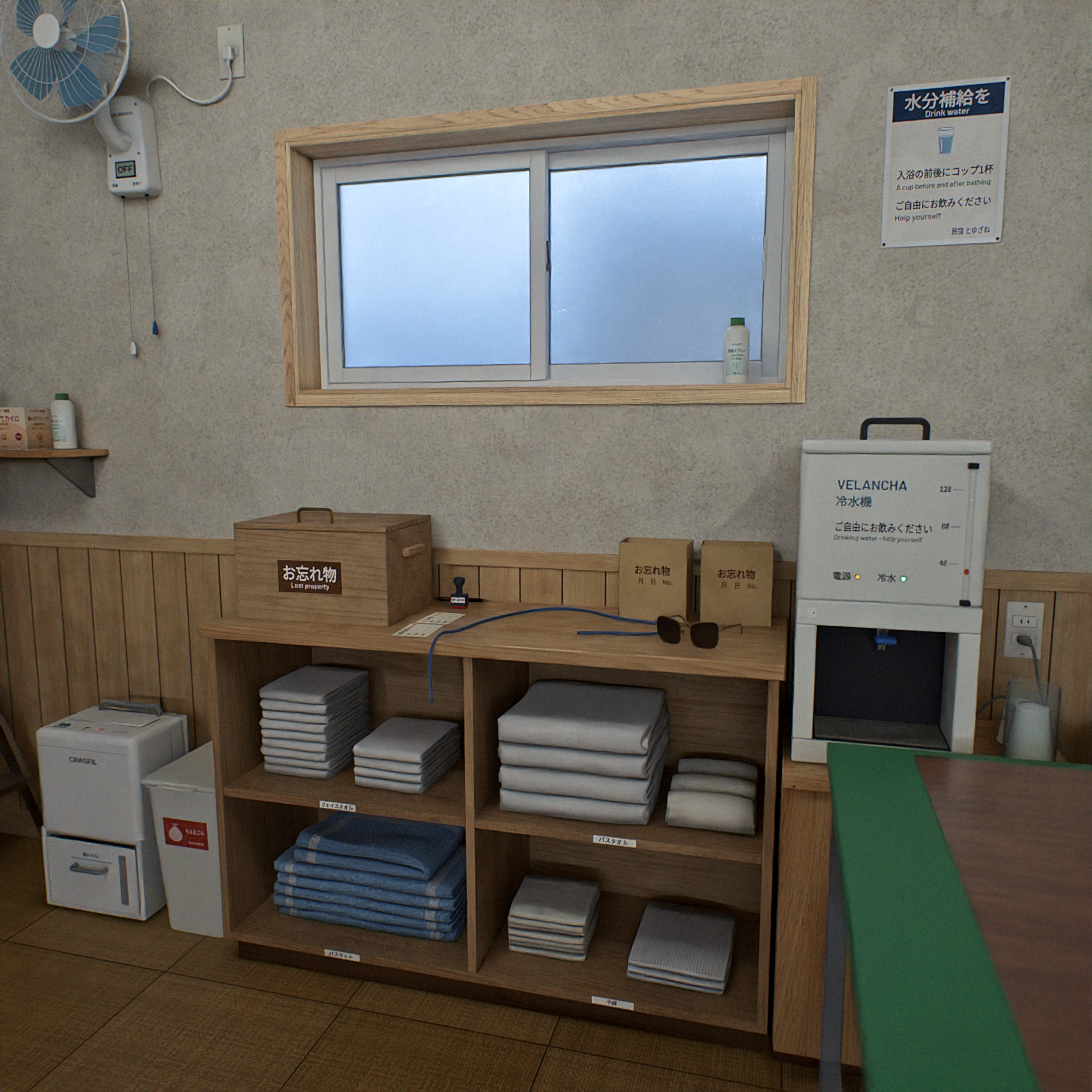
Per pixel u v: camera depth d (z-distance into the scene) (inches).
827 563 59.83
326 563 73.58
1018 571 71.18
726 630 71.66
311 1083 64.65
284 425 87.45
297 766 78.25
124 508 93.86
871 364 72.29
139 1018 71.73
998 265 68.88
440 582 85.18
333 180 87.16
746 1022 66.06
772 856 63.84
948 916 34.92
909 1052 27.39
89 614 96.95
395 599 74.27
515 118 77.05
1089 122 66.02
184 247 87.80
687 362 81.57
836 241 71.76
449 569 84.75
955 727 59.02
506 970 72.25
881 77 69.32
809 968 62.42
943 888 37.02
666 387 76.65
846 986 61.87
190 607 93.28
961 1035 28.14
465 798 70.07
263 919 79.71
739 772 73.64
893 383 72.03
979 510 56.86
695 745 80.13
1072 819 43.34
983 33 67.08
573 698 75.52
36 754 101.64
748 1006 67.77
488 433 81.88
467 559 83.81
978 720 70.95
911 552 58.30
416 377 87.57
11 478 97.34
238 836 78.53
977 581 57.46
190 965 78.75
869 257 71.26
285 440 87.64
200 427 90.05
